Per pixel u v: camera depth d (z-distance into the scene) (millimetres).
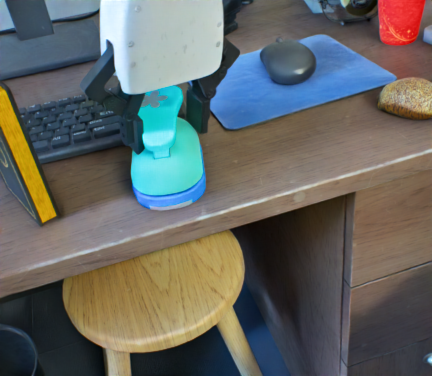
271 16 877
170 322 732
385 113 582
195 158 486
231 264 809
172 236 475
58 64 792
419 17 700
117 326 738
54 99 714
